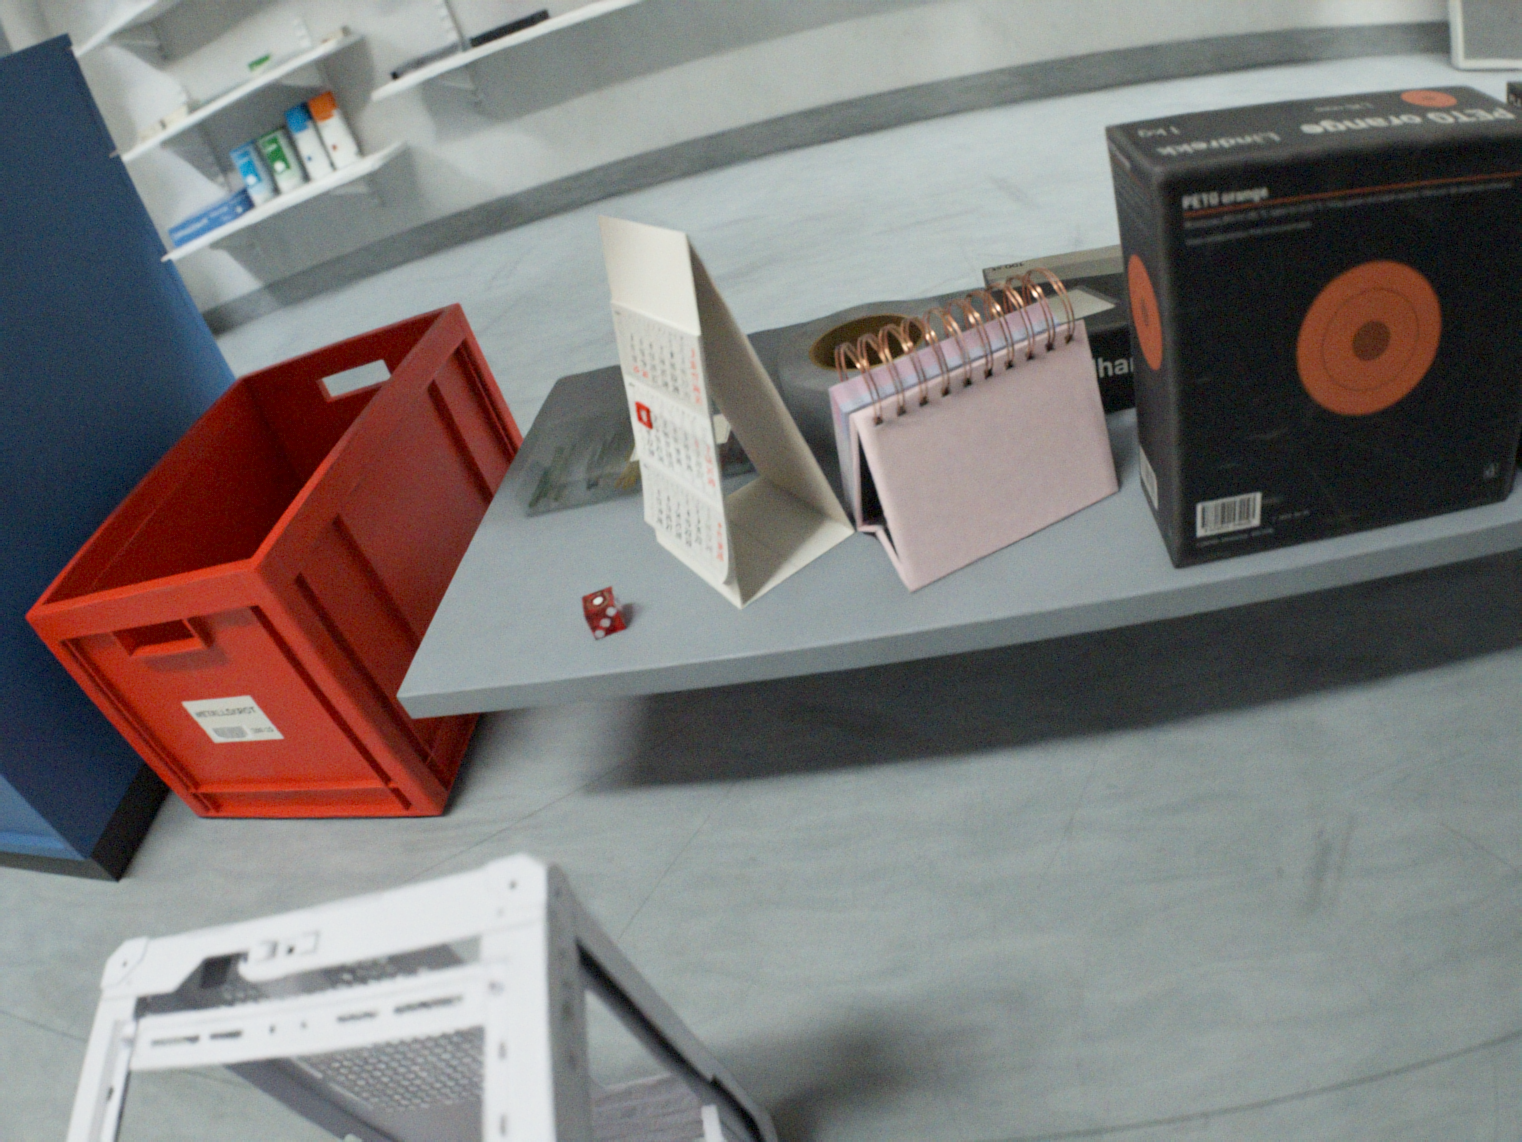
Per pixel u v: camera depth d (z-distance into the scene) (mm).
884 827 598
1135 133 373
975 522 493
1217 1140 370
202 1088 543
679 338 466
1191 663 622
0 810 711
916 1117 436
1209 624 643
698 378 464
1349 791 497
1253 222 339
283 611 581
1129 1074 417
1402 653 558
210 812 776
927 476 476
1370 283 346
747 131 2016
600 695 532
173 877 734
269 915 672
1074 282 596
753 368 488
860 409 481
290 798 746
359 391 935
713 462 485
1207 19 1720
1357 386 377
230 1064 332
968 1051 458
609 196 2143
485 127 2066
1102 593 455
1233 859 495
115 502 826
